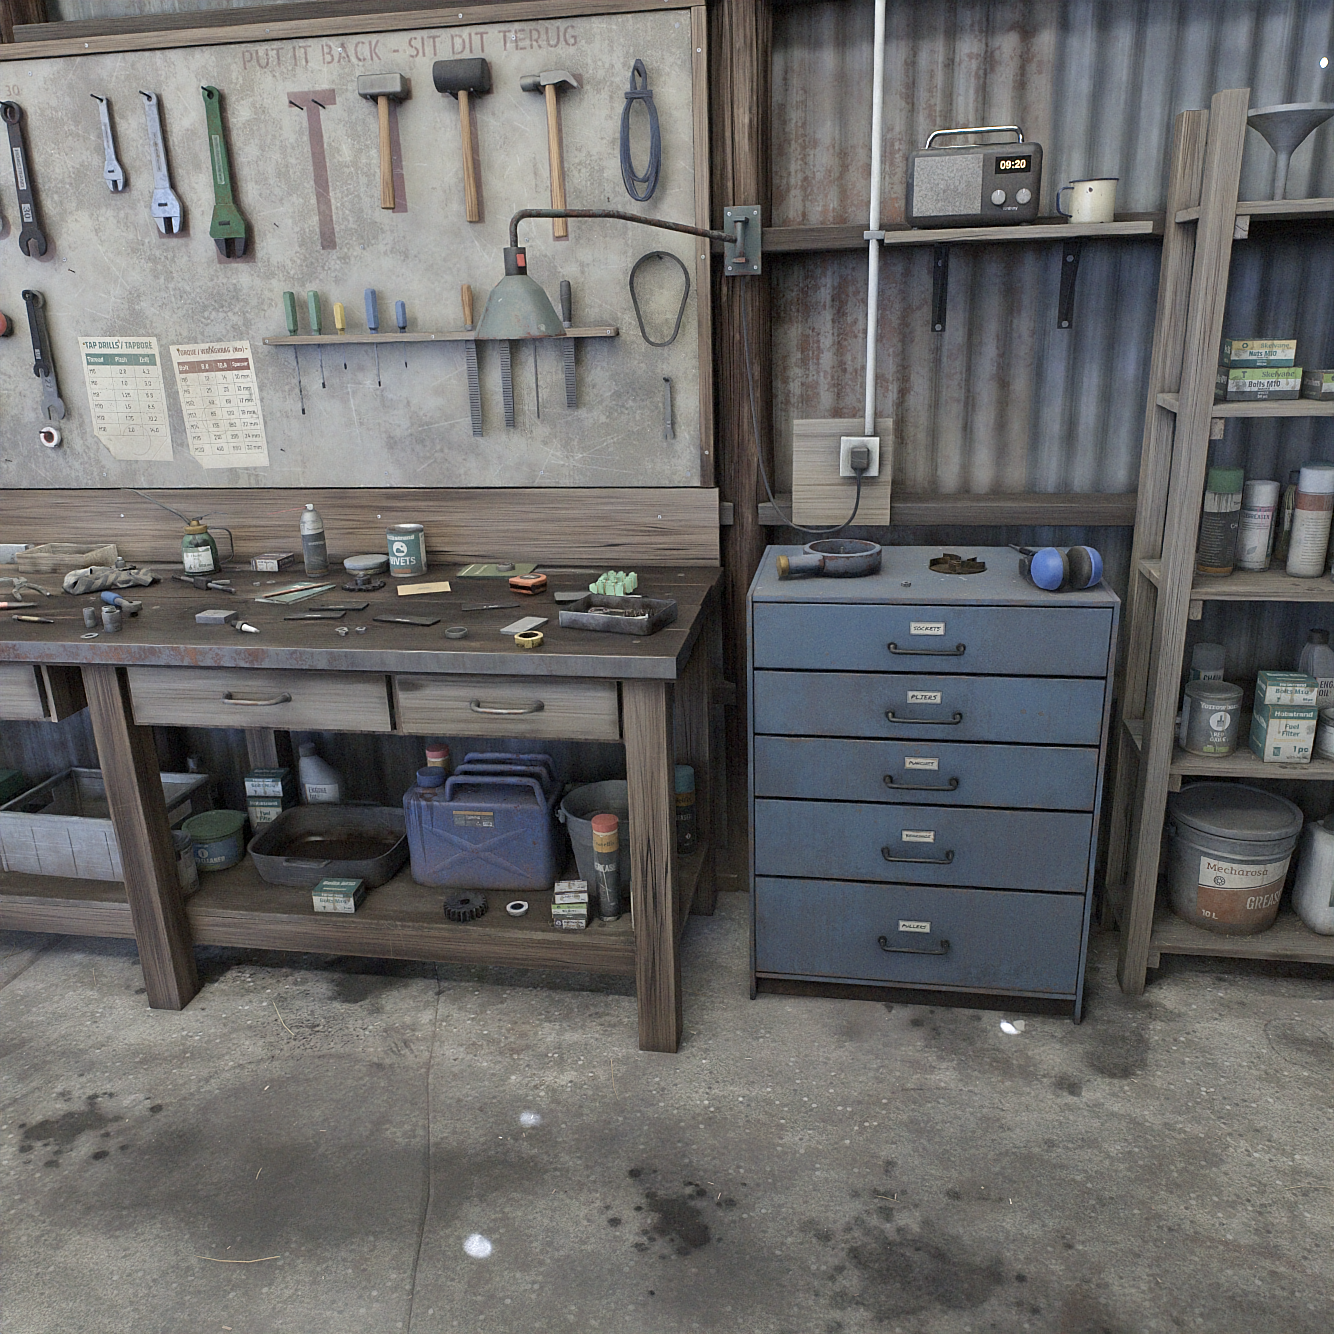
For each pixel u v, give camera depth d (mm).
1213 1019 2417
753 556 2710
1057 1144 2084
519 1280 1835
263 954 2777
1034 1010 2453
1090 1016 2441
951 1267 1833
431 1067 2354
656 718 2132
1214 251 2025
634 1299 1794
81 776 2968
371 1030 2475
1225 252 2022
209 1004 2586
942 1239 1887
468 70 2381
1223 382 2182
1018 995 2417
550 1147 2119
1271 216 2105
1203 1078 2242
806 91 2501
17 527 2985
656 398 2591
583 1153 2101
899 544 2784
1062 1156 2056
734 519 2688
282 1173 2078
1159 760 2334
